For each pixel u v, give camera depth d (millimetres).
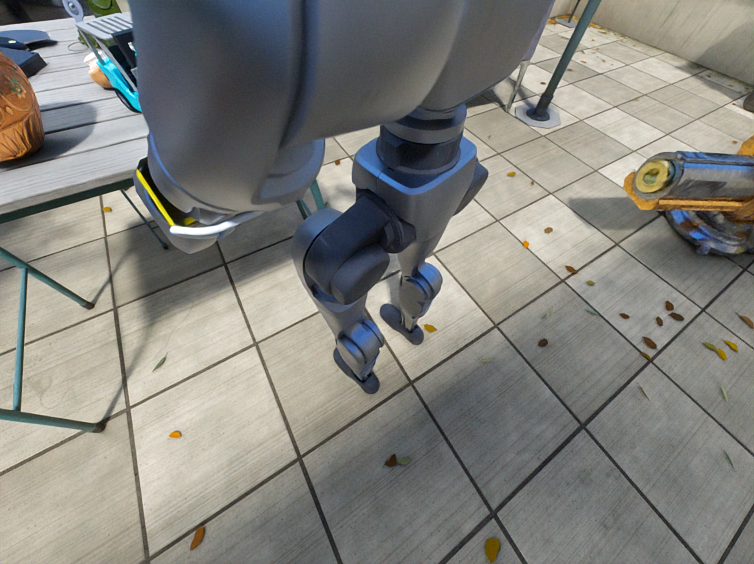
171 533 691
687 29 2440
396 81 62
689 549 720
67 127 368
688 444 849
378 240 328
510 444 828
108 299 1018
